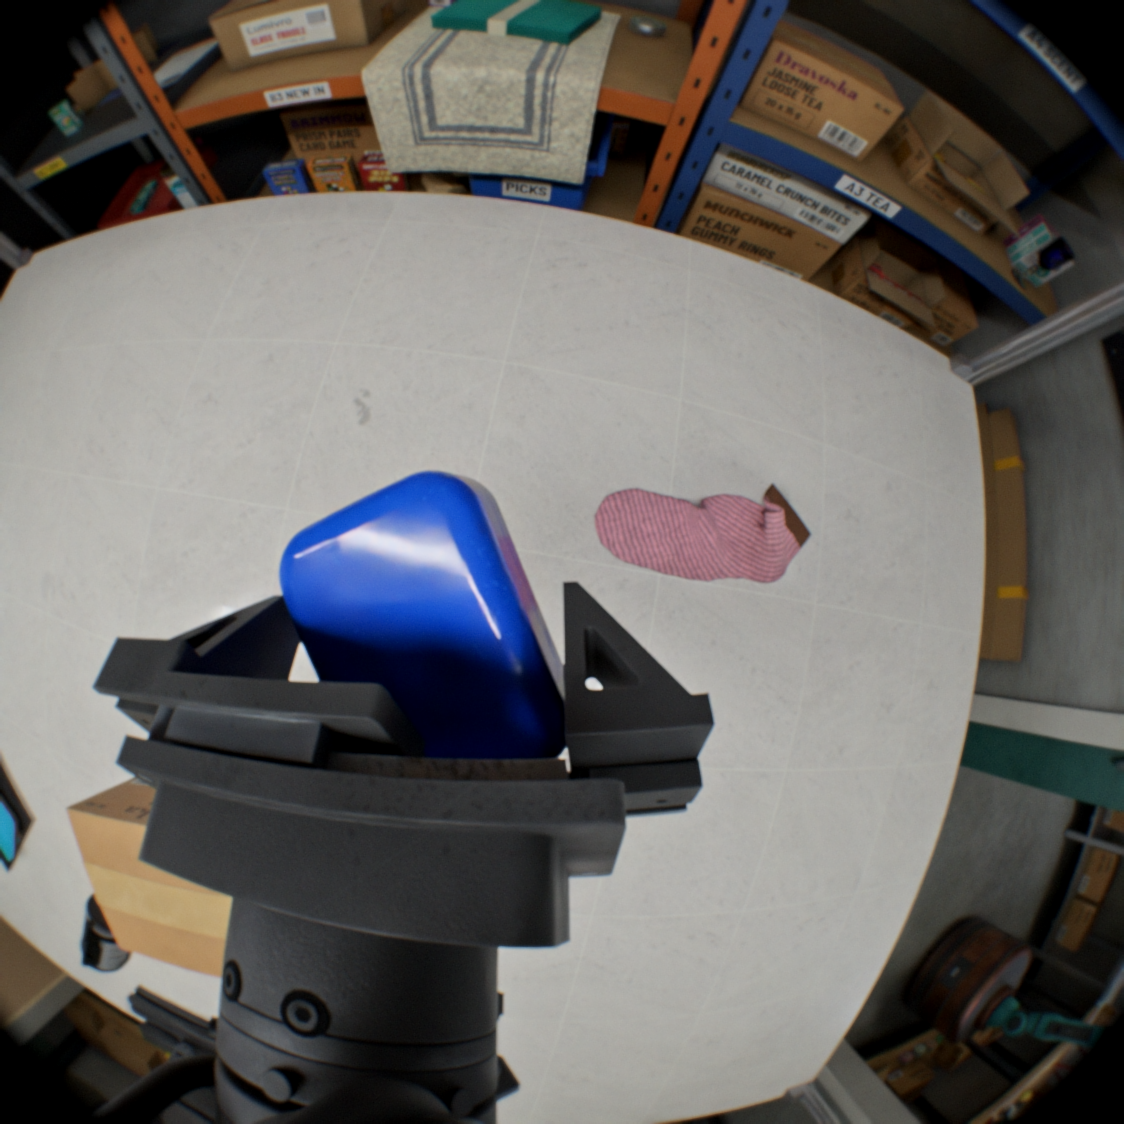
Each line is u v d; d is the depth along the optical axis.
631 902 0.416
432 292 0.444
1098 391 0.483
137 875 0.236
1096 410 0.496
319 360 0.426
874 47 0.383
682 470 0.455
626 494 0.443
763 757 0.442
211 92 0.366
